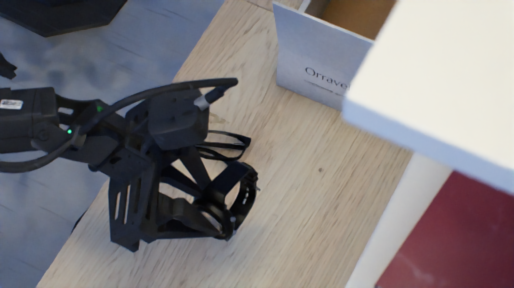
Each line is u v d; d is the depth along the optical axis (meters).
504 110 0.503
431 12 0.528
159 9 1.690
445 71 0.512
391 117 0.502
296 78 1.469
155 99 1.118
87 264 1.370
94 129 1.120
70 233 1.512
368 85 0.508
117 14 1.684
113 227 1.147
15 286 1.474
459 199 0.811
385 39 0.520
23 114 1.087
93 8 1.676
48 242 1.505
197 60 1.514
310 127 1.469
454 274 0.783
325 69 1.428
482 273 0.784
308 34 1.355
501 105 0.505
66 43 1.657
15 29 1.666
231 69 1.508
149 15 1.684
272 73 1.507
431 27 0.524
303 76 1.459
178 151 1.201
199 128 1.092
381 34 0.522
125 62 1.644
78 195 1.540
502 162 0.491
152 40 1.663
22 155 1.567
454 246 0.793
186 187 1.231
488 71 0.513
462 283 0.780
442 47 0.519
